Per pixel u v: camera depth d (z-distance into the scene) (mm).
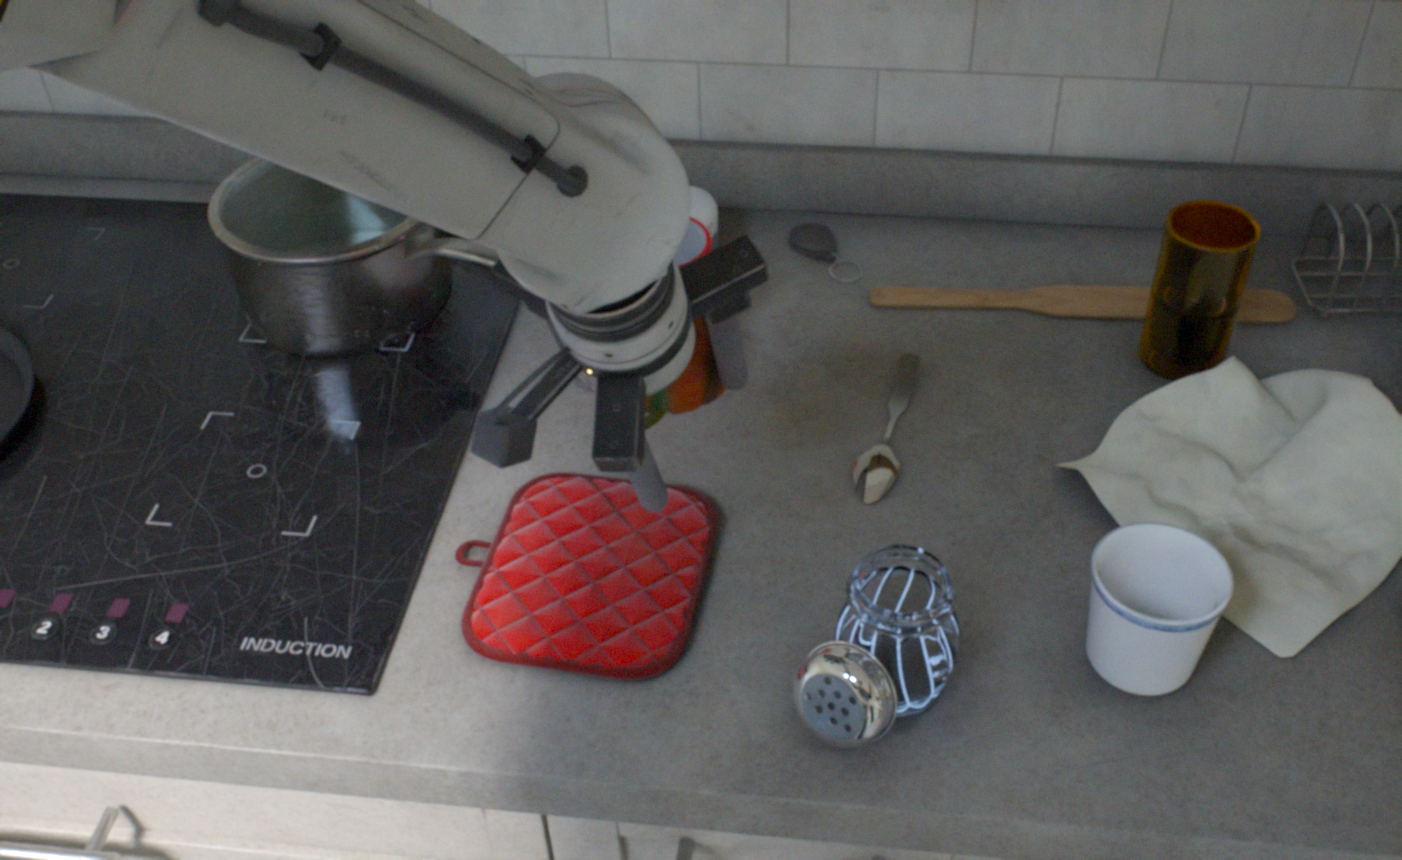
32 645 907
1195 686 869
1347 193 1187
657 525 965
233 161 1306
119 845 988
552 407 1076
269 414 1069
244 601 930
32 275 1211
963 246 1221
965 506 988
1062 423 1050
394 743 851
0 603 933
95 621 920
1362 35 1109
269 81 431
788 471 1018
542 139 531
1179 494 971
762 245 1229
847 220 1255
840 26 1159
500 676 887
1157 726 848
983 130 1205
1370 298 1144
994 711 858
